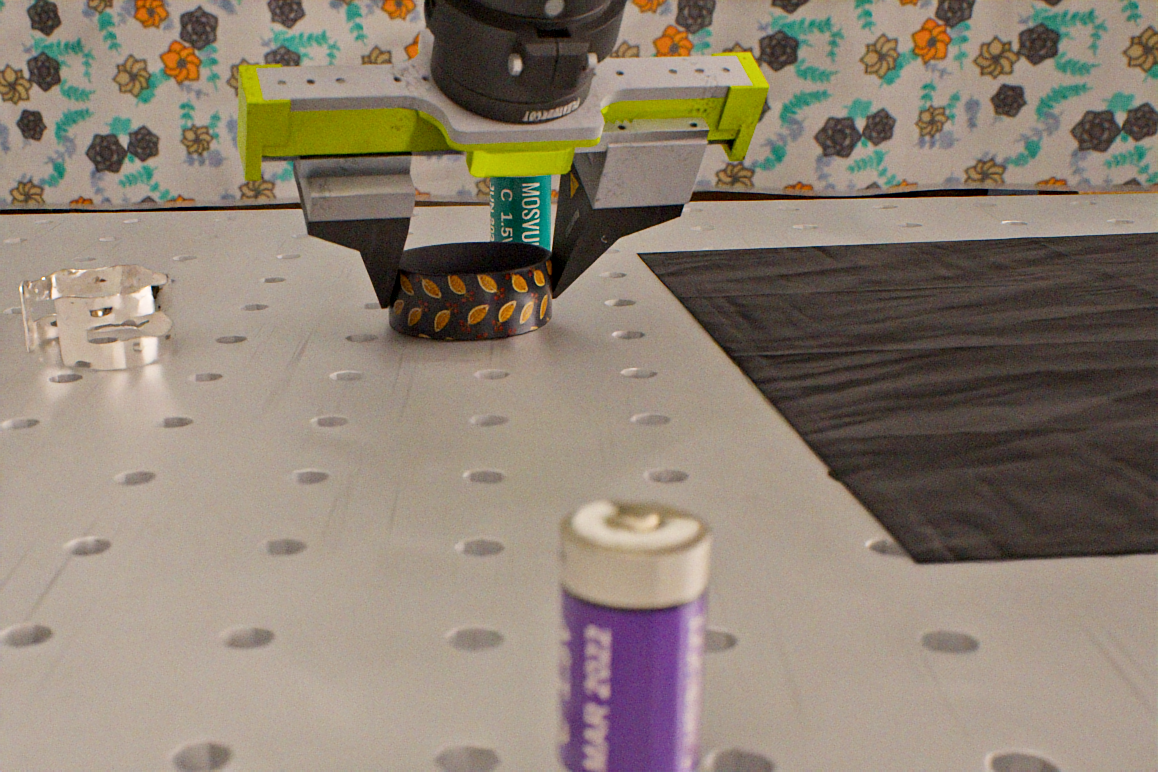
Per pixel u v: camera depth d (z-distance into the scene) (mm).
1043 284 620
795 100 824
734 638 329
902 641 324
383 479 429
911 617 334
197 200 869
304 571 370
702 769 278
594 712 266
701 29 826
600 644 260
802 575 358
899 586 350
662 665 260
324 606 350
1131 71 797
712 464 432
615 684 261
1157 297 593
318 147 515
